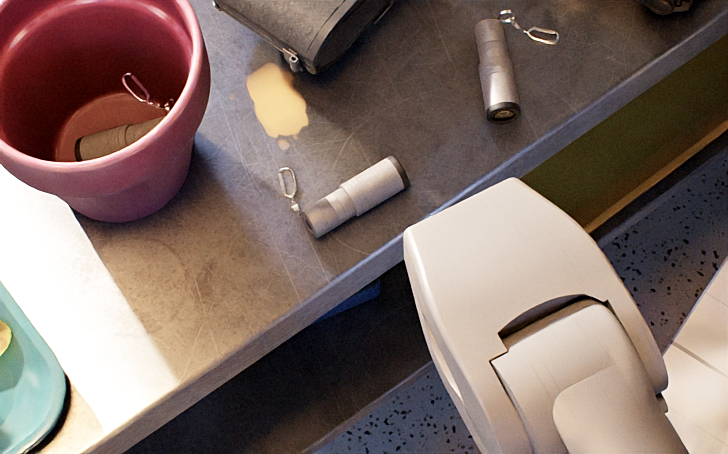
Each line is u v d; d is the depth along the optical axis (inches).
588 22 39.52
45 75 37.24
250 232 37.58
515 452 25.66
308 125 38.71
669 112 53.81
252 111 38.96
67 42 37.03
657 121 53.69
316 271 37.07
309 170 38.19
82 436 35.66
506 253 26.67
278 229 37.58
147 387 36.08
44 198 38.27
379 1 38.42
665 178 52.94
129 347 36.52
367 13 38.23
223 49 39.76
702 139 52.61
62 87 37.93
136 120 38.56
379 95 38.95
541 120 38.42
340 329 51.31
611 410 25.03
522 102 38.66
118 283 37.21
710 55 54.68
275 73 39.38
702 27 39.35
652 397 25.45
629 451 24.72
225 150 38.54
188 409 50.44
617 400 25.11
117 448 36.49
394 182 37.11
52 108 37.98
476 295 26.28
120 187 33.98
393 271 52.07
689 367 38.49
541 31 39.42
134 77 35.77
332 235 37.43
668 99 54.03
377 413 72.95
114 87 38.71
